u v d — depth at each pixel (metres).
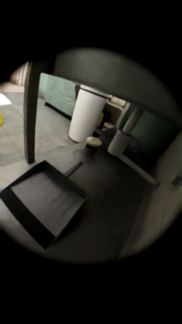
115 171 0.612
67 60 0.225
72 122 1.120
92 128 1.118
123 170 0.648
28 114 0.312
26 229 0.254
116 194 0.470
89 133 1.144
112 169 0.618
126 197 0.474
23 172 0.400
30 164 0.445
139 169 0.568
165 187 0.425
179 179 0.328
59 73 0.257
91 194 0.427
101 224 0.338
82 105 0.955
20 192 0.329
